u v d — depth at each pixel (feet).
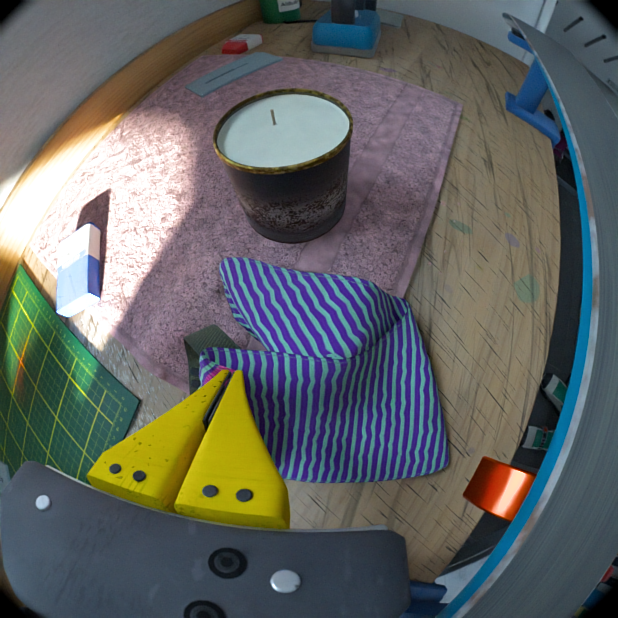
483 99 0.858
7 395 0.619
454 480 0.513
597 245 0.184
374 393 0.552
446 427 0.552
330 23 0.809
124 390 0.609
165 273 0.680
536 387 0.549
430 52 0.996
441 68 0.936
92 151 0.921
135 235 0.725
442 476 0.519
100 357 0.648
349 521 0.508
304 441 0.543
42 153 0.681
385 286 0.633
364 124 0.784
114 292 0.680
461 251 0.661
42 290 0.733
